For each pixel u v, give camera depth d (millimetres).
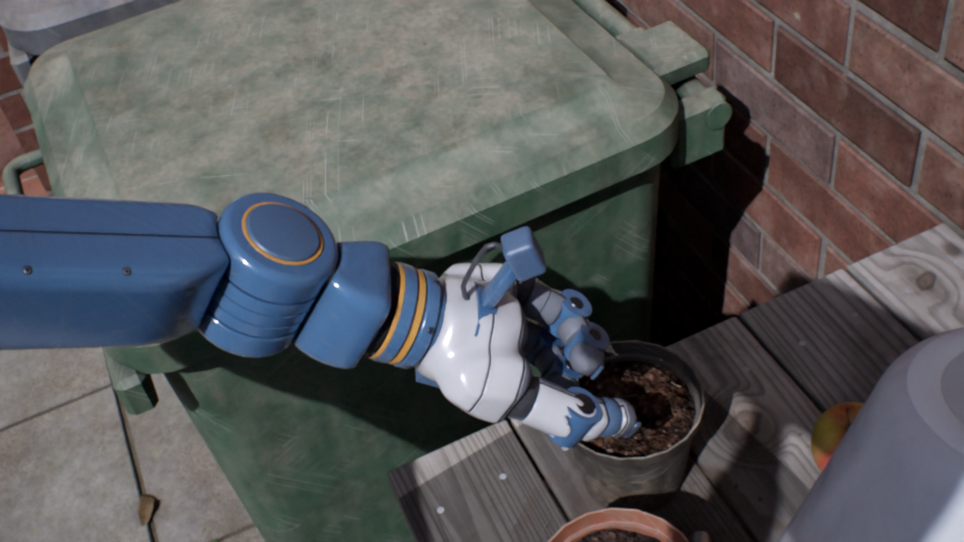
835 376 855
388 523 1158
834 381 852
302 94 989
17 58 1234
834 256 1195
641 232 1036
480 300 636
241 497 1061
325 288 597
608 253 1033
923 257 932
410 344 621
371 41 1037
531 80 960
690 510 788
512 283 620
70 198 545
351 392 995
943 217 998
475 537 797
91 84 1059
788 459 807
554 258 1002
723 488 798
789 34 1114
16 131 2001
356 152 921
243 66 1037
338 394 989
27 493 1966
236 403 937
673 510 790
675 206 1552
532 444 849
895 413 399
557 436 646
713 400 855
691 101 993
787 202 1255
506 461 841
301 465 1030
